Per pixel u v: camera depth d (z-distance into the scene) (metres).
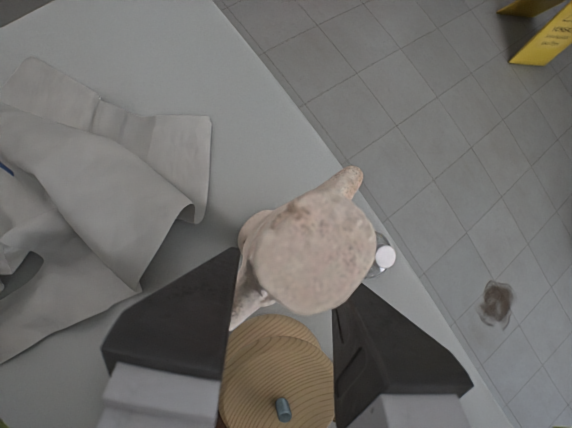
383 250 0.219
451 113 1.317
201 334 0.063
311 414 0.166
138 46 0.282
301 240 0.071
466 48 1.368
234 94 0.294
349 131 1.228
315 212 0.073
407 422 0.058
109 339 0.054
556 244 1.374
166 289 0.076
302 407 0.166
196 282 0.083
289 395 0.165
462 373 0.068
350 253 0.074
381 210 1.226
